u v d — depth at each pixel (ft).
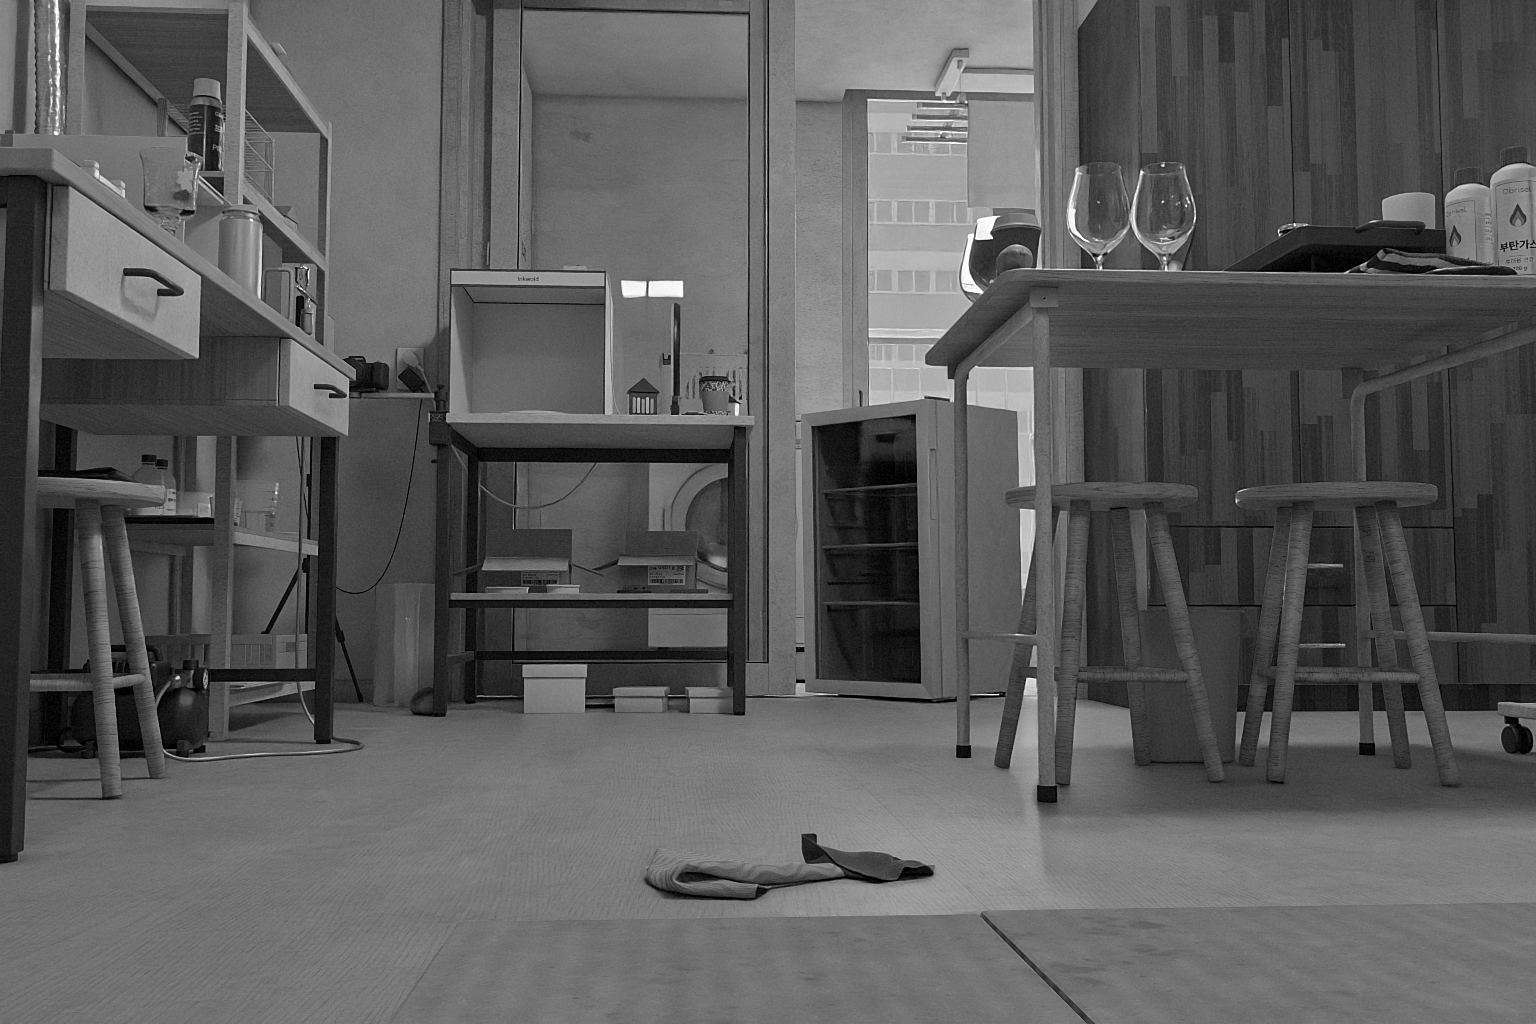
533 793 6.711
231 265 7.567
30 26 9.204
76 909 4.106
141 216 5.762
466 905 4.162
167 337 6.076
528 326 13.613
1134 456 12.419
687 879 4.368
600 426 11.870
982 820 5.849
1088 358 8.402
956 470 8.455
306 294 9.145
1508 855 5.014
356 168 13.774
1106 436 13.248
